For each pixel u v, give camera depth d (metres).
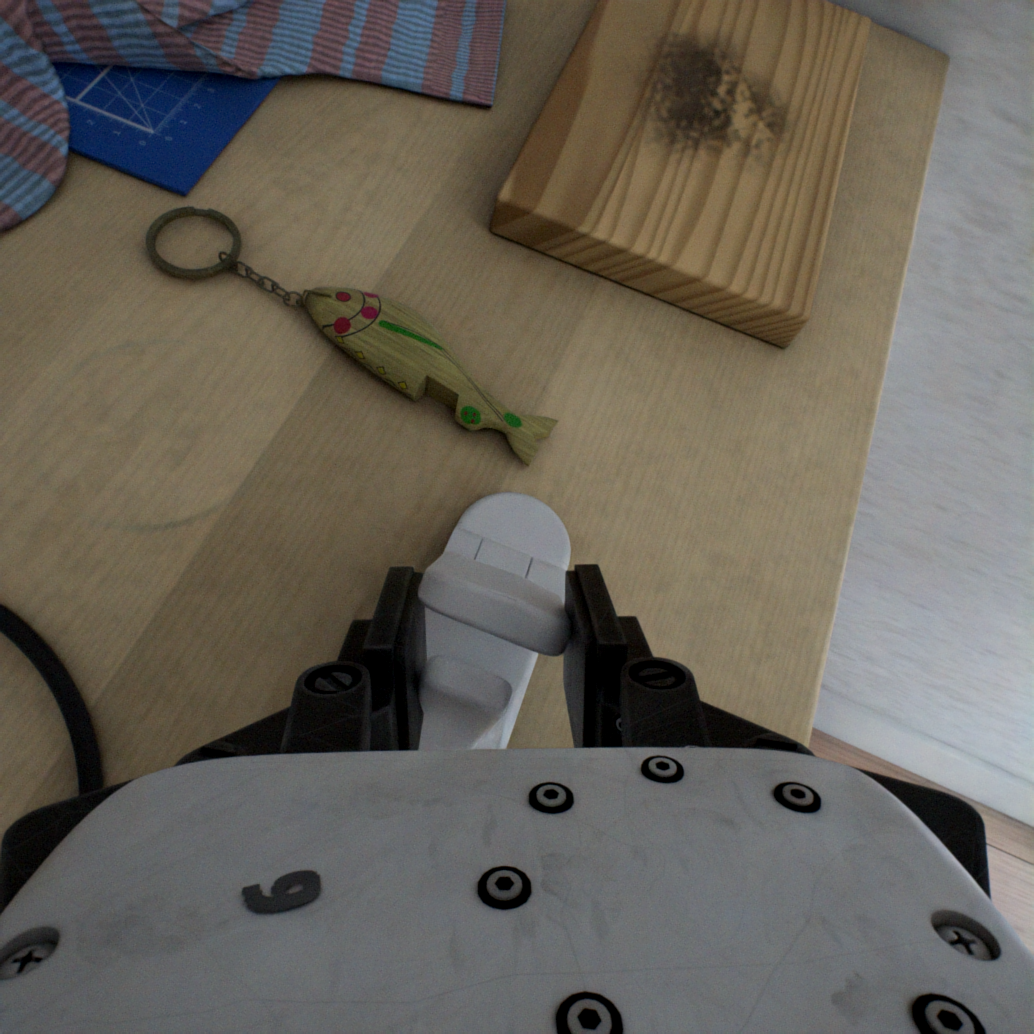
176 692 0.195
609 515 0.239
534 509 0.224
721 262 0.269
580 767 0.089
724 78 0.314
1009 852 1.150
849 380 0.280
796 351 0.281
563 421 0.251
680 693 0.119
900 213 0.325
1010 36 0.373
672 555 0.237
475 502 0.223
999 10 0.366
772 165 0.296
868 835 0.078
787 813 0.081
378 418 0.239
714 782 0.086
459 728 0.164
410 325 0.242
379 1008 0.057
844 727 1.130
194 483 0.219
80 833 0.080
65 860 0.076
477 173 0.292
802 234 0.282
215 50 0.285
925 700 0.990
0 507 0.207
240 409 0.232
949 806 0.105
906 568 0.767
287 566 0.214
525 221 0.269
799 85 0.321
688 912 0.066
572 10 0.346
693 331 0.277
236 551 0.213
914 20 0.382
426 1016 0.056
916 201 0.331
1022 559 0.689
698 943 0.063
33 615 0.197
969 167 0.430
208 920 0.066
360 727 0.110
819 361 0.281
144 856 0.075
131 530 0.211
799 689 0.225
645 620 0.226
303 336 0.247
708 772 0.089
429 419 0.242
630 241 0.265
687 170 0.286
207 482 0.220
